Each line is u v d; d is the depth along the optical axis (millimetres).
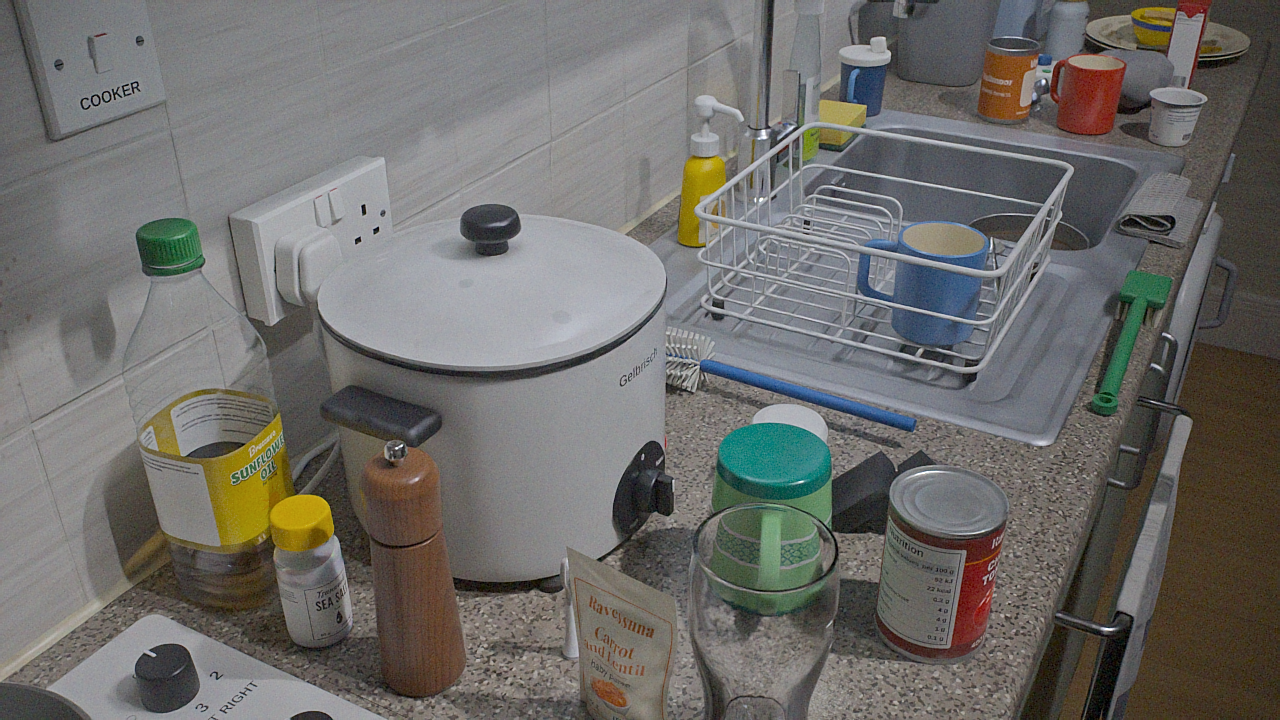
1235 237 2911
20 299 735
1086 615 1751
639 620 696
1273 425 2714
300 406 987
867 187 1744
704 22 1465
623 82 1327
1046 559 889
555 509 820
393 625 743
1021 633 821
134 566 870
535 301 795
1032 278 1290
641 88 1367
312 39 897
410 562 718
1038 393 1086
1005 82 1706
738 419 1056
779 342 1182
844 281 1300
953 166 1716
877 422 1016
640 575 874
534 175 1213
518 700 768
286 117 893
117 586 859
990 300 1260
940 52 1871
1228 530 2384
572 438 798
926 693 773
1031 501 951
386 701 768
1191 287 1940
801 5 1479
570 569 714
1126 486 1388
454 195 1104
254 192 883
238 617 836
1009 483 972
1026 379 1108
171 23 782
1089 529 1325
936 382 1115
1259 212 2859
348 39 931
